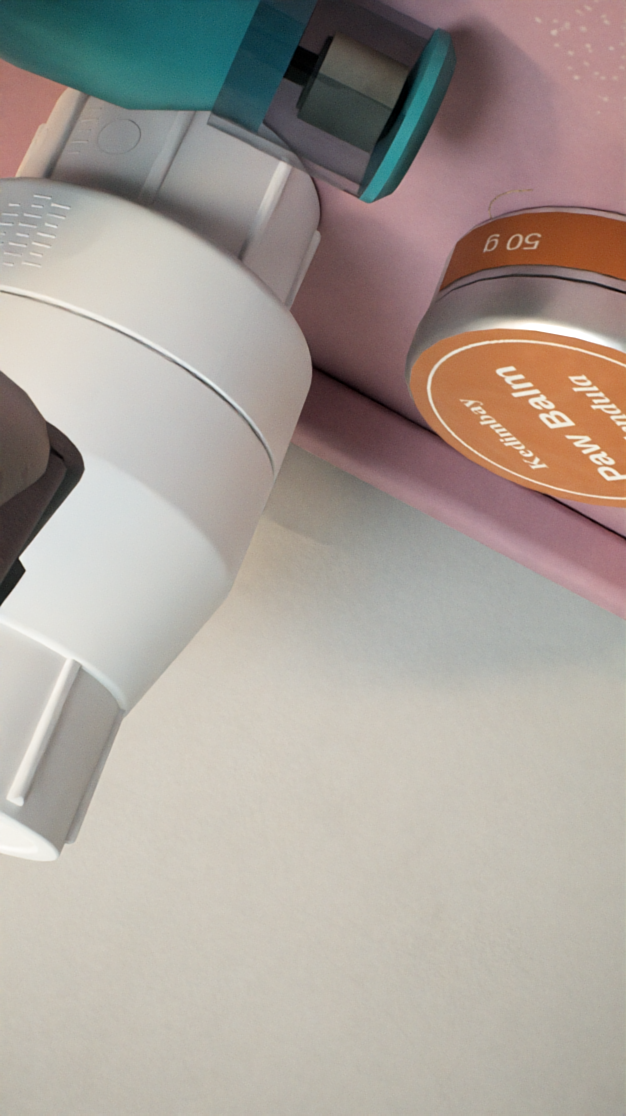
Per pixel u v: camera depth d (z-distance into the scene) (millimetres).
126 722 388
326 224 319
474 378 297
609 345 272
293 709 407
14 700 250
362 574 424
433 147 285
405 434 379
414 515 434
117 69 233
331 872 401
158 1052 373
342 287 339
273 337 280
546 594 446
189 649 399
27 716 252
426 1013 403
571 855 431
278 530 416
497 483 387
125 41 229
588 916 429
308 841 400
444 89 238
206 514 267
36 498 61
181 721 393
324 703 411
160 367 261
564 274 278
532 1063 412
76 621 255
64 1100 361
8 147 333
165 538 262
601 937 429
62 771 258
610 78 253
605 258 277
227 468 271
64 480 66
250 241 289
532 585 445
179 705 394
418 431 381
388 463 376
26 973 364
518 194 289
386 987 400
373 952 401
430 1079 399
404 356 357
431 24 256
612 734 445
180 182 283
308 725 407
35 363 255
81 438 253
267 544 414
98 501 254
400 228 311
